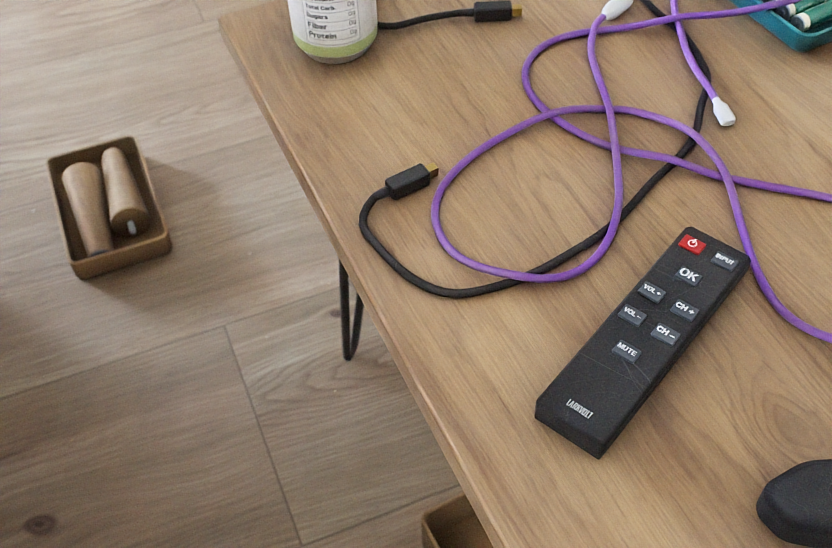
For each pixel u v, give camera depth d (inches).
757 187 24.97
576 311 22.58
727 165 25.64
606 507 19.37
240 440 40.75
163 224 47.03
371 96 27.74
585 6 30.38
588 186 25.23
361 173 25.70
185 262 47.24
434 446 40.39
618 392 20.28
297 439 40.73
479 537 37.58
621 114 27.04
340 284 36.78
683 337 21.18
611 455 20.12
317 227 48.59
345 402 41.87
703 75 27.45
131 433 41.07
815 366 21.46
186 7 61.05
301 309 45.22
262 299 45.65
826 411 20.71
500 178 25.48
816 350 21.74
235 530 38.13
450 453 20.54
